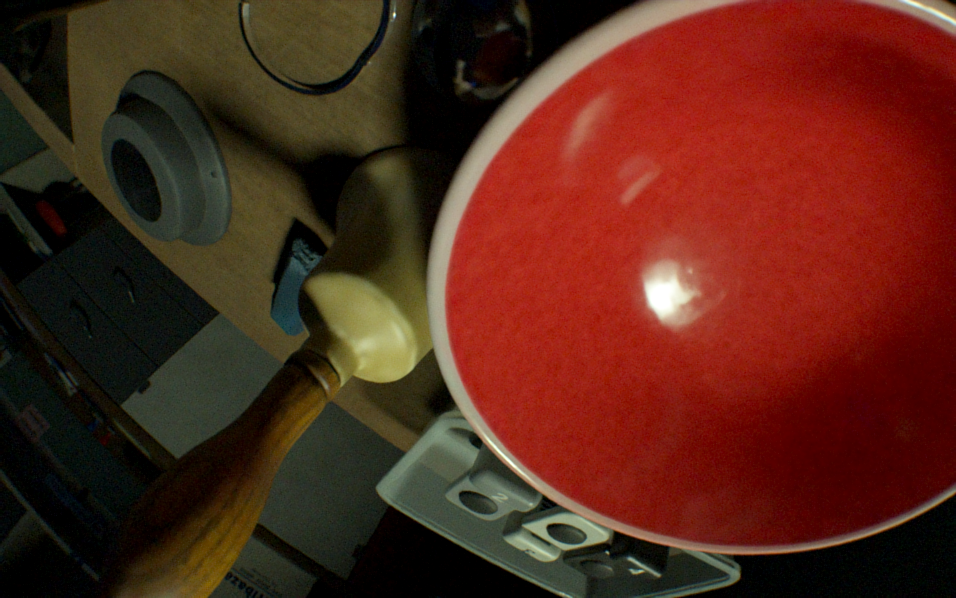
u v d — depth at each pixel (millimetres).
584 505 124
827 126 73
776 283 113
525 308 111
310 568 1001
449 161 142
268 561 985
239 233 212
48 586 807
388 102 140
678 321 130
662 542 120
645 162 96
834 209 92
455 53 99
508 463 120
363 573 1061
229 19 139
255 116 163
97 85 188
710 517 118
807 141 82
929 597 500
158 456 959
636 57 56
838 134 74
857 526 90
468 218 81
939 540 563
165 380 1083
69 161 249
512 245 95
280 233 199
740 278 118
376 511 1190
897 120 57
